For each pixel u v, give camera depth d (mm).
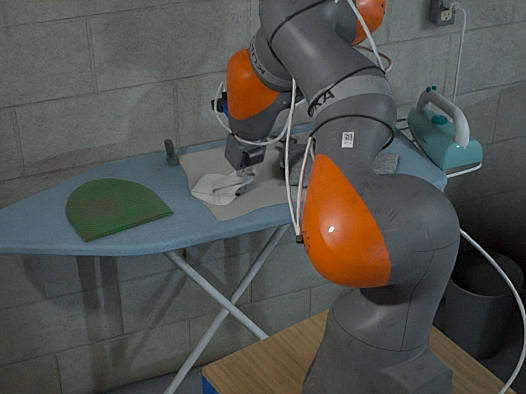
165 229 2029
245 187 2129
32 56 2158
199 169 2237
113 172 2223
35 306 2544
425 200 1354
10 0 2068
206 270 2711
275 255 2784
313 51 1465
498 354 2961
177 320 2773
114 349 2738
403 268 1351
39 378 2687
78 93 2253
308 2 1489
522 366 2916
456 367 1670
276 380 1639
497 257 2940
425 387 1438
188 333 2818
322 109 1450
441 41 2593
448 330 2945
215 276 2737
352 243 1329
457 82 2695
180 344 2830
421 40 2564
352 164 1376
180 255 2644
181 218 2064
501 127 2860
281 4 1491
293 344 1717
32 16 2107
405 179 1380
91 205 2089
